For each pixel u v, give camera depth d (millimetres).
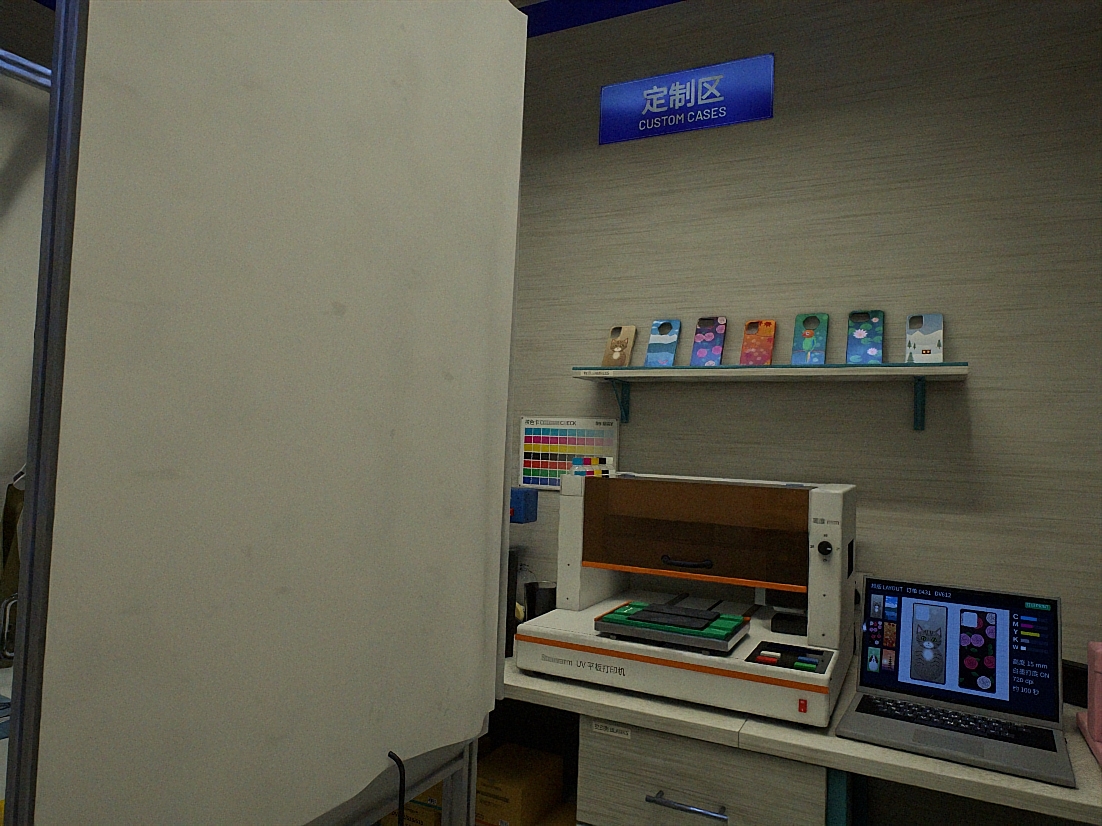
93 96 544
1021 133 1645
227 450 645
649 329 2011
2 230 1279
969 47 1700
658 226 2015
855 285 1783
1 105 1272
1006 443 1628
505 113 1043
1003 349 1639
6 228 1287
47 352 542
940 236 1707
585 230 2113
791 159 1866
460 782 1011
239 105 646
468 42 942
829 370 1648
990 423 1643
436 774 958
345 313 752
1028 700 1296
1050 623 1321
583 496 1655
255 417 664
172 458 605
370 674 802
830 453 1789
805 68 1862
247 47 651
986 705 1322
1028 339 1619
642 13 2069
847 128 1810
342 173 744
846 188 1804
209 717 639
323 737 738
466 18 938
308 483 711
